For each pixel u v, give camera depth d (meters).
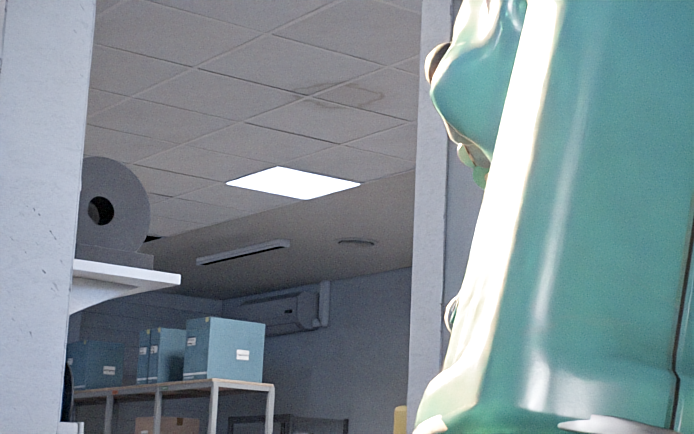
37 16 2.245
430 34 1.260
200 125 6.842
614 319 0.216
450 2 1.243
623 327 0.216
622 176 0.227
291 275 11.247
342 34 5.418
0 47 2.202
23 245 2.176
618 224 0.223
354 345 11.023
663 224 0.225
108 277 2.416
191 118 6.724
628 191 0.226
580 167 0.227
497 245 0.231
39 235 2.194
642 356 0.214
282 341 11.904
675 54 0.239
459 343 0.246
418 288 1.217
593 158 0.228
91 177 2.482
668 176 0.229
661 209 0.226
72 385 2.914
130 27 5.446
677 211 0.226
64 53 2.264
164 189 8.312
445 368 0.257
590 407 0.207
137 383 9.440
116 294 2.468
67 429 2.178
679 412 0.206
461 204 1.190
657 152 0.230
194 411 12.524
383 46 5.538
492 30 0.386
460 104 0.397
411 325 1.217
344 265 10.660
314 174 7.714
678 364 0.214
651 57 0.238
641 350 0.214
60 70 2.256
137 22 5.384
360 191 8.110
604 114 0.232
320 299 11.406
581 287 0.218
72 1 2.286
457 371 0.224
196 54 5.748
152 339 9.364
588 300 0.217
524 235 0.224
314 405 11.354
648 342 0.215
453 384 0.223
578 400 0.208
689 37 0.241
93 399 10.471
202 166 7.687
